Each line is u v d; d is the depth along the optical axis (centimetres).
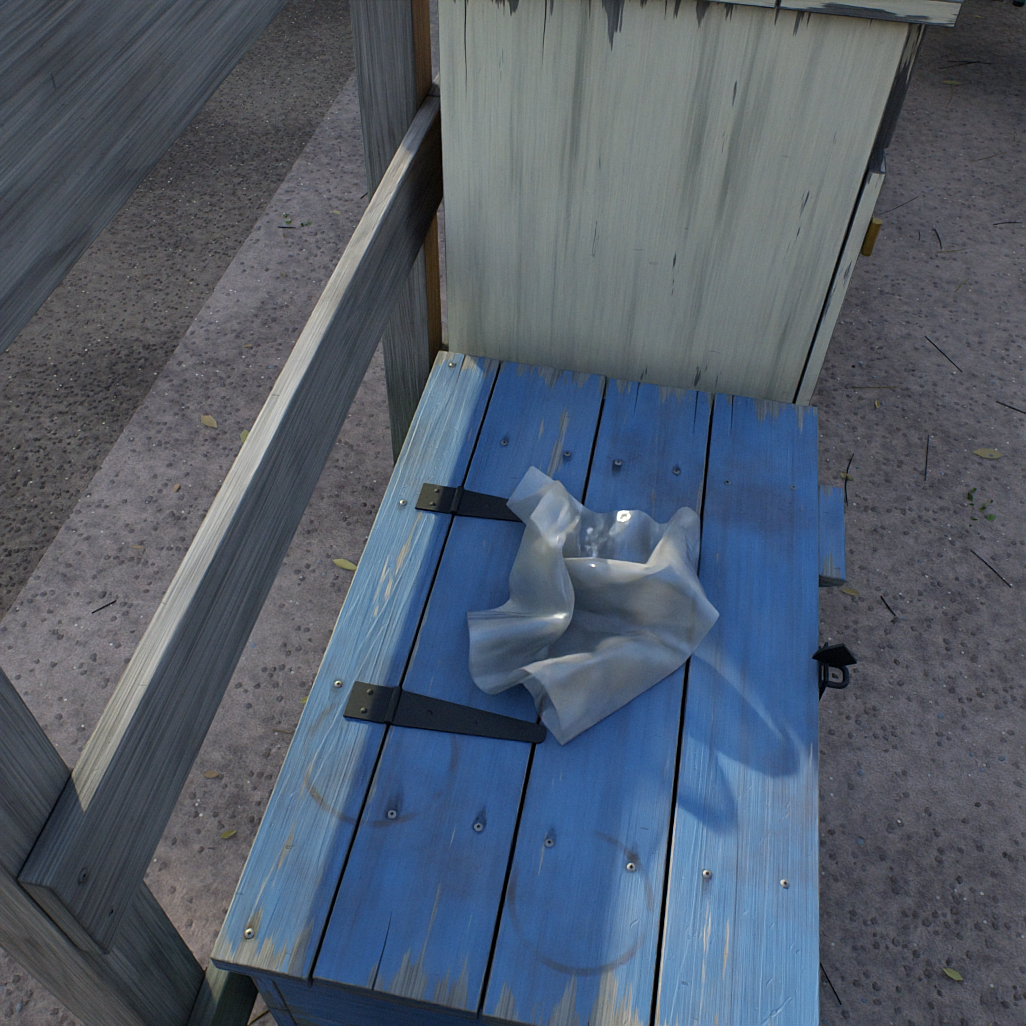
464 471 103.7
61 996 76.8
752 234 102.1
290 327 188.9
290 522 86.7
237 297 194.5
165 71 54.3
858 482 166.8
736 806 80.6
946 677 142.6
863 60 87.6
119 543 154.5
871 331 192.7
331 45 264.7
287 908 74.4
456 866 76.8
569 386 112.5
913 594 152.0
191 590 69.7
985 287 202.6
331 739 83.5
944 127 244.4
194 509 159.3
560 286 111.3
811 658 89.9
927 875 123.9
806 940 73.9
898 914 120.7
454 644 89.9
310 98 246.1
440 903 75.0
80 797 59.7
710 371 116.1
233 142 231.9
